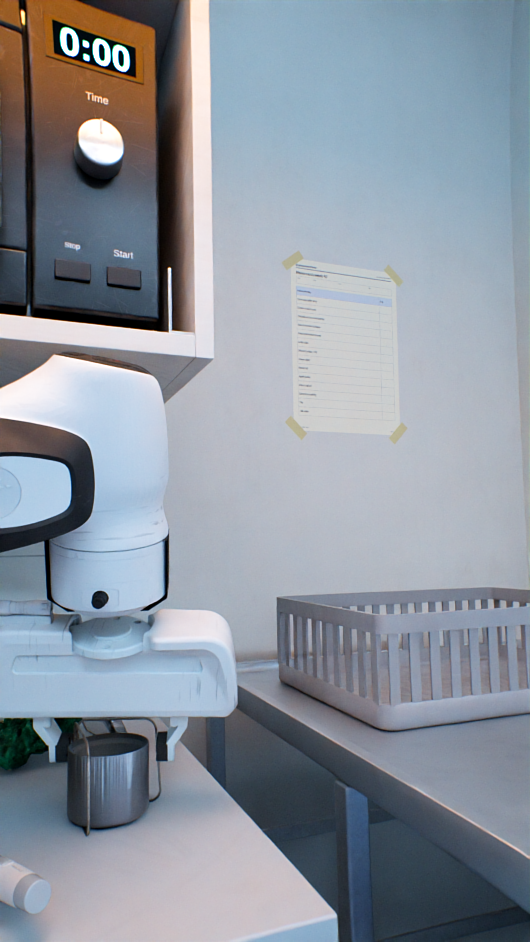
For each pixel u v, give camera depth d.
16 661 0.490
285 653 0.818
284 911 0.373
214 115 1.069
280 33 1.126
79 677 0.493
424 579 1.146
